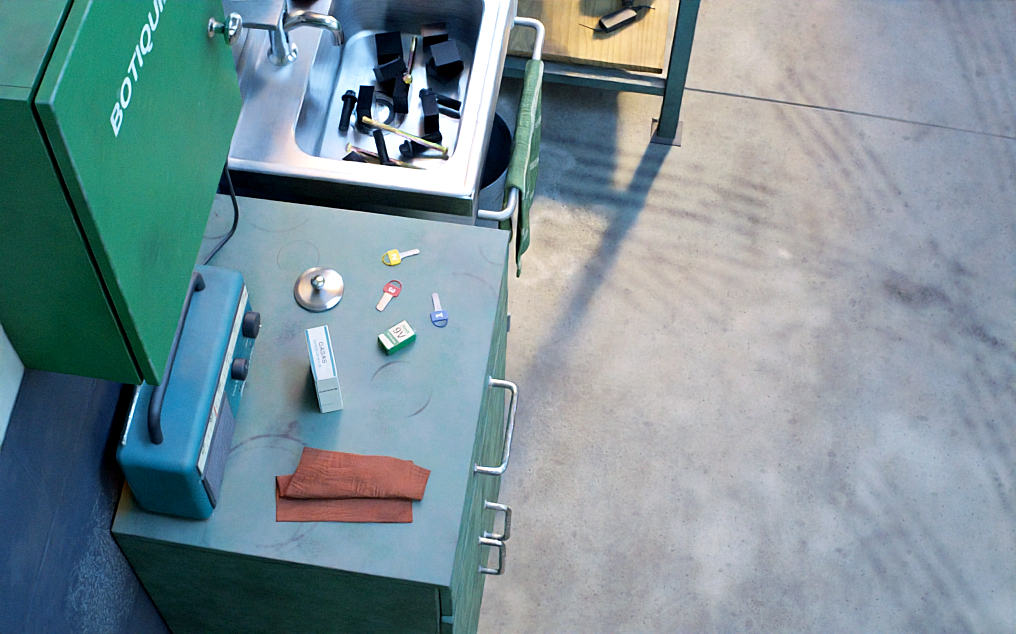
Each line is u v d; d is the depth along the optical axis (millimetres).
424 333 1951
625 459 2850
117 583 1878
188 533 1809
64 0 1097
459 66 2302
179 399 1716
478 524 2197
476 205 2169
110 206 1219
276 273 1994
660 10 3162
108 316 1329
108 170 1200
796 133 3239
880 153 3216
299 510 1825
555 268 3059
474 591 2342
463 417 1892
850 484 2826
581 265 3064
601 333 2985
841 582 2727
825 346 2975
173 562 1872
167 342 1451
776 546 2763
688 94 3288
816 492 2817
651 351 2966
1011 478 2832
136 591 1975
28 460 1504
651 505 2803
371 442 1873
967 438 2875
